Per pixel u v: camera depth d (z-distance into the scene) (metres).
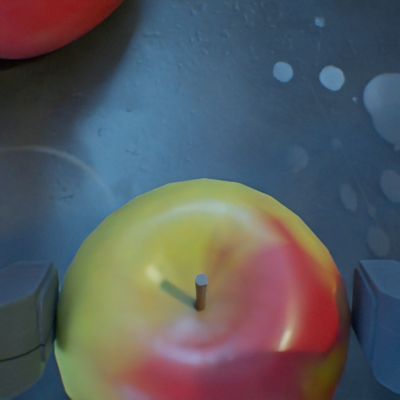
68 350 0.160
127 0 0.264
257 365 0.148
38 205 0.235
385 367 0.155
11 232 0.232
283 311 0.151
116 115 0.246
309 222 0.228
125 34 0.258
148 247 0.159
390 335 0.152
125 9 0.262
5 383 0.150
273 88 0.247
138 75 0.252
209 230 0.160
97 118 0.246
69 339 0.160
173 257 0.160
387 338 0.153
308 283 0.157
